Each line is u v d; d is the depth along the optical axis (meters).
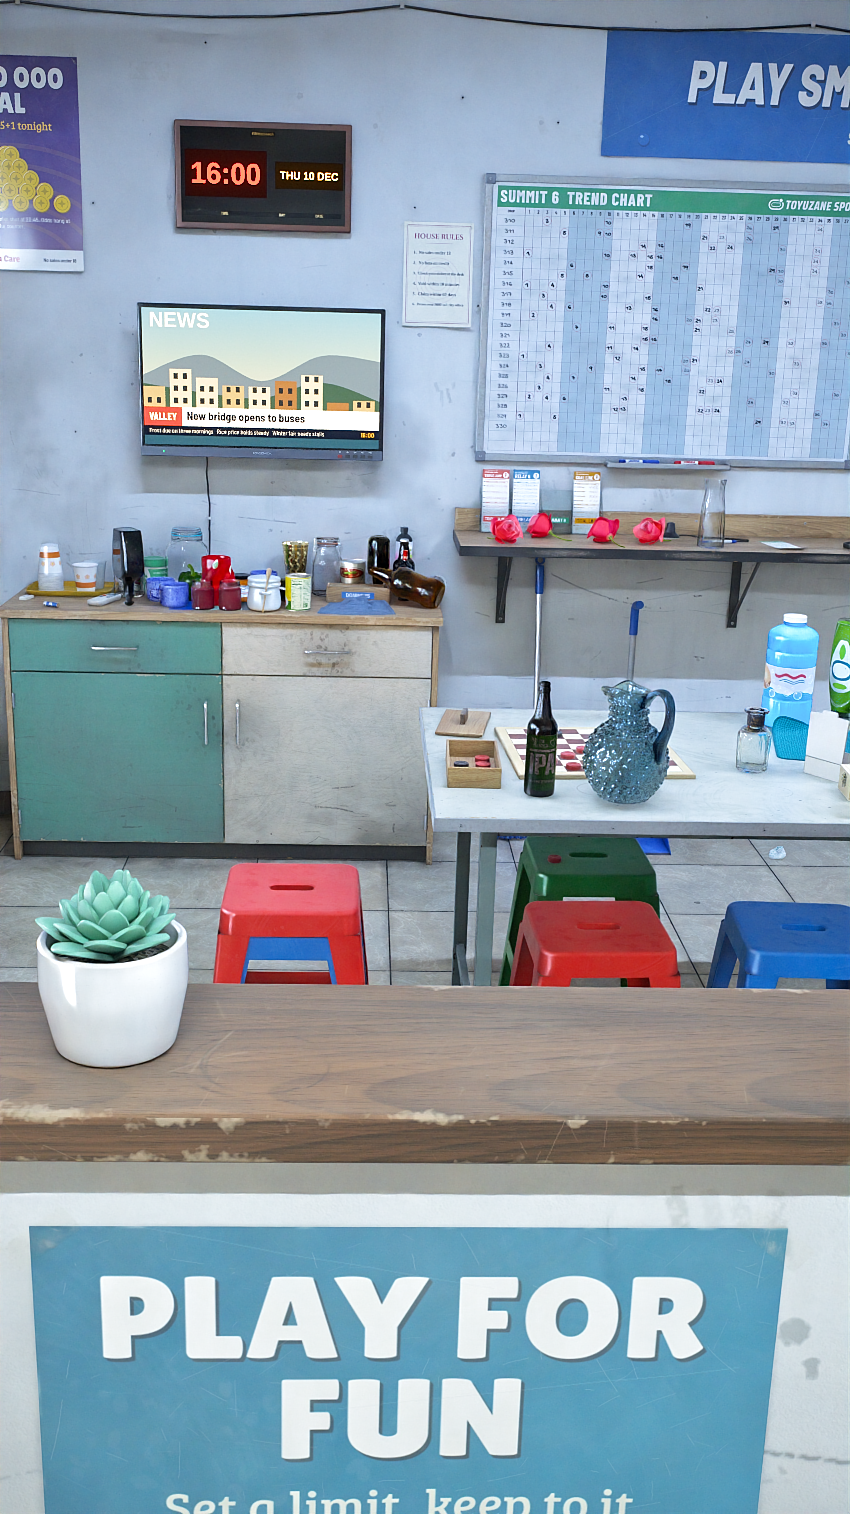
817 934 2.893
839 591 4.701
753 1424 0.840
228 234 4.329
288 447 4.383
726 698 4.792
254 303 4.387
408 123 4.257
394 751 4.356
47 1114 0.750
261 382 4.325
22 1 4.122
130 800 4.373
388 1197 0.792
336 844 4.436
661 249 4.366
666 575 4.667
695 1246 0.806
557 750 3.032
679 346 4.448
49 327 4.388
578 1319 0.817
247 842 4.424
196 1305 0.806
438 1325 0.815
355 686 4.295
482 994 0.896
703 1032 0.855
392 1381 0.825
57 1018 0.787
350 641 4.255
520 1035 0.846
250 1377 0.820
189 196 4.262
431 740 3.118
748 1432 0.842
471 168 4.298
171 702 4.290
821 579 4.688
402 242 4.351
